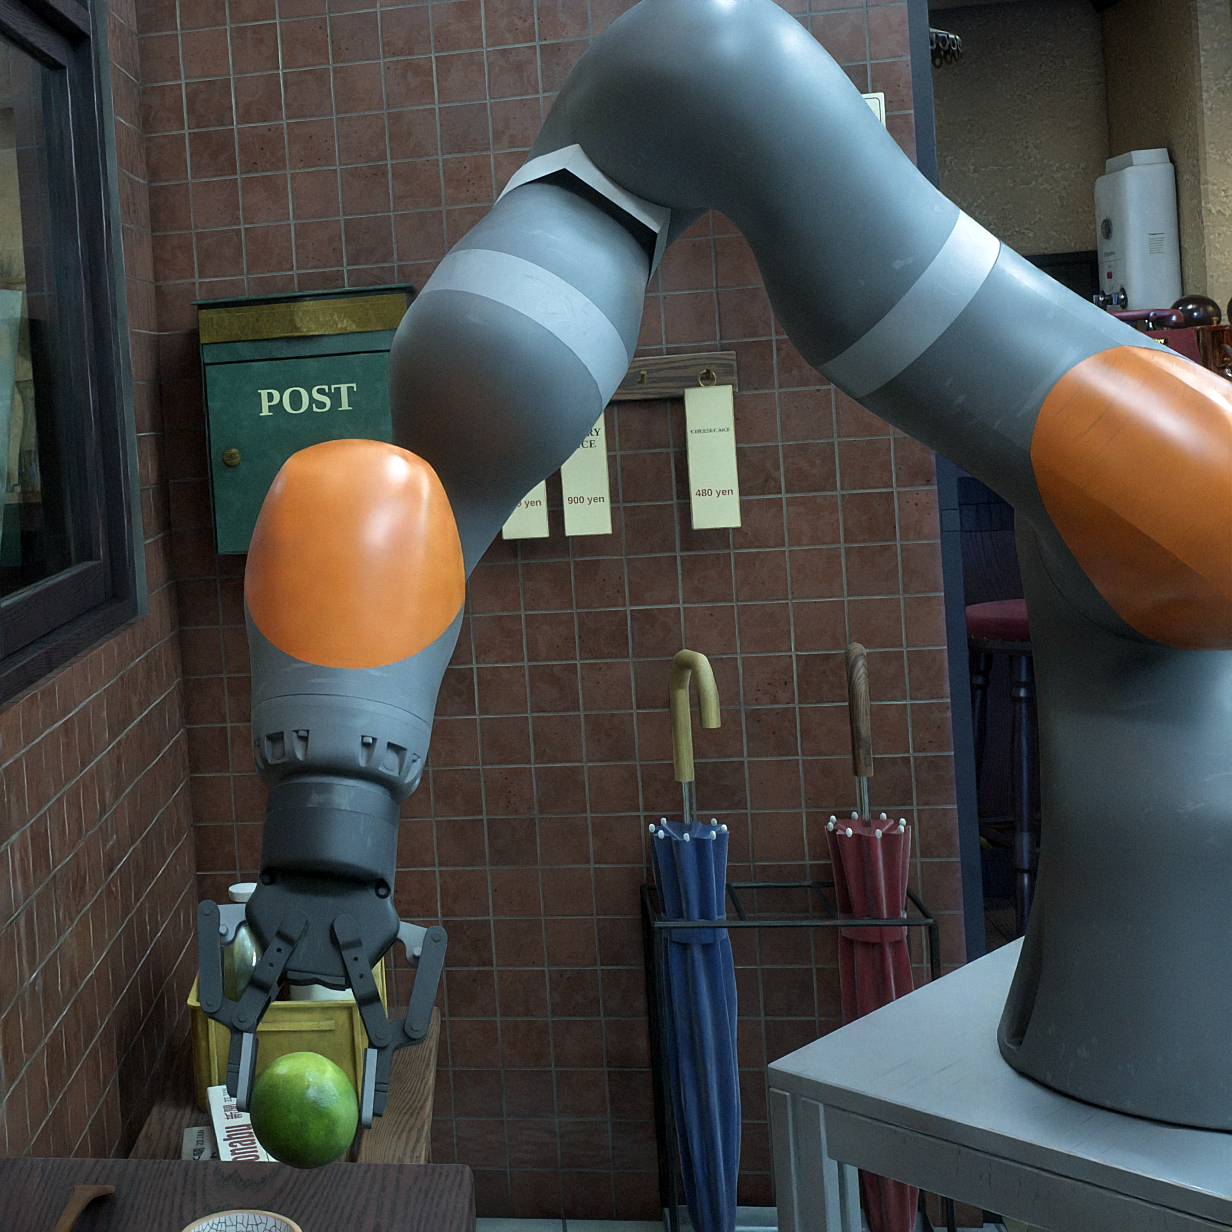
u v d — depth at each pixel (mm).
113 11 2490
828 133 1067
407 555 986
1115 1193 1020
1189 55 4779
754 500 2501
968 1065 1171
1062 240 5477
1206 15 4741
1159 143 5035
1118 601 1093
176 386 2658
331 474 1010
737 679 2513
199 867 2675
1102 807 1117
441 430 1078
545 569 2560
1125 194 4956
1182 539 1033
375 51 2584
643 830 2546
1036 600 1195
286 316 2477
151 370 2590
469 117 2560
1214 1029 1059
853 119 1076
